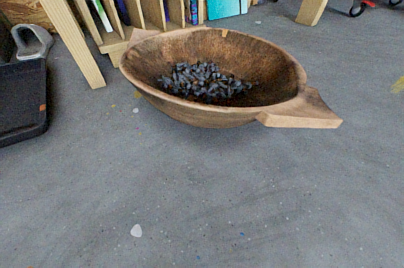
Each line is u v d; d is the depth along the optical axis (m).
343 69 0.488
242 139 0.317
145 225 0.221
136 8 0.467
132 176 0.269
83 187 0.258
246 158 0.289
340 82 0.443
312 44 0.616
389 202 0.238
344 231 0.214
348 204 0.236
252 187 0.254
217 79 0.400
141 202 0.241
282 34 0.692
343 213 0.228
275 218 0.225
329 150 0.298
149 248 0.204
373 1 1.015
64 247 0.207
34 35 0.671
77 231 0.218
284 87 0.298
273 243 0.206
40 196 0.250
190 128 0.339
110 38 0.495
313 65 0.509
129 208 0.236
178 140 0.318
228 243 0.207
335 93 0.411
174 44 0.453
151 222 0.224
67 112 0.379
